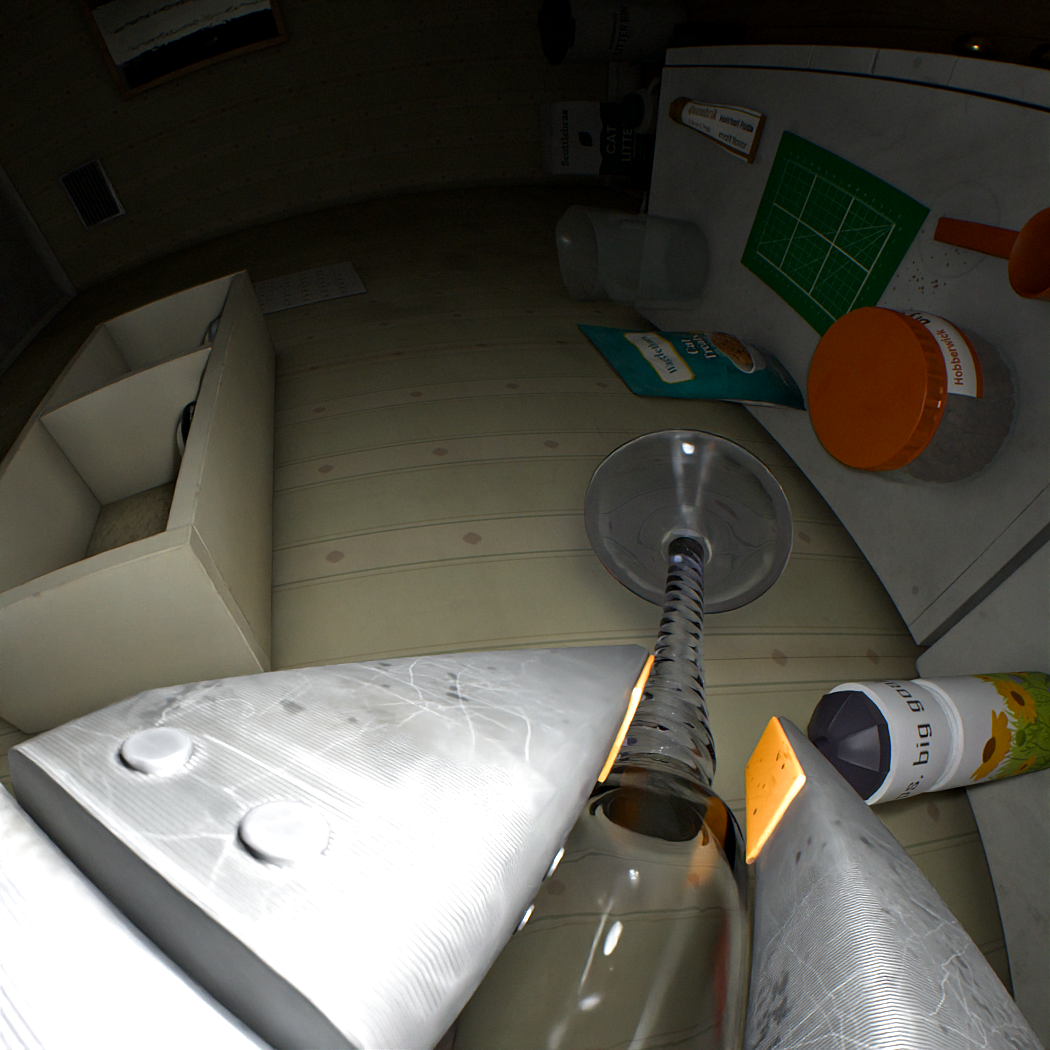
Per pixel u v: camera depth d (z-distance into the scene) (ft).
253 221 3.500
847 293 0.442
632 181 2.352
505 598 1.080
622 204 2.178
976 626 0.461
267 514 1.278
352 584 1.202
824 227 0.381
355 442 1.407
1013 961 0.406
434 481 1.261
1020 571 0.326
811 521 0.902
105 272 3.925
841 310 0.486
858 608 0.797
